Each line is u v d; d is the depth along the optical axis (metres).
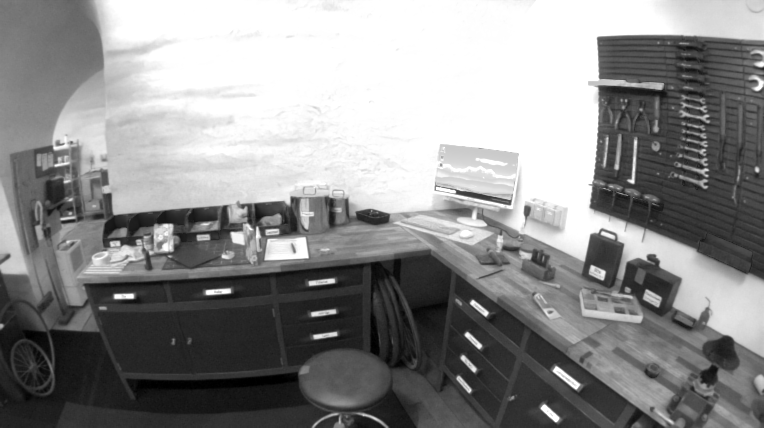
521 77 1.924
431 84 2.015
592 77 1.416
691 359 0.700
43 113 1.528
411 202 2.488
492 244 1.836
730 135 0.722
